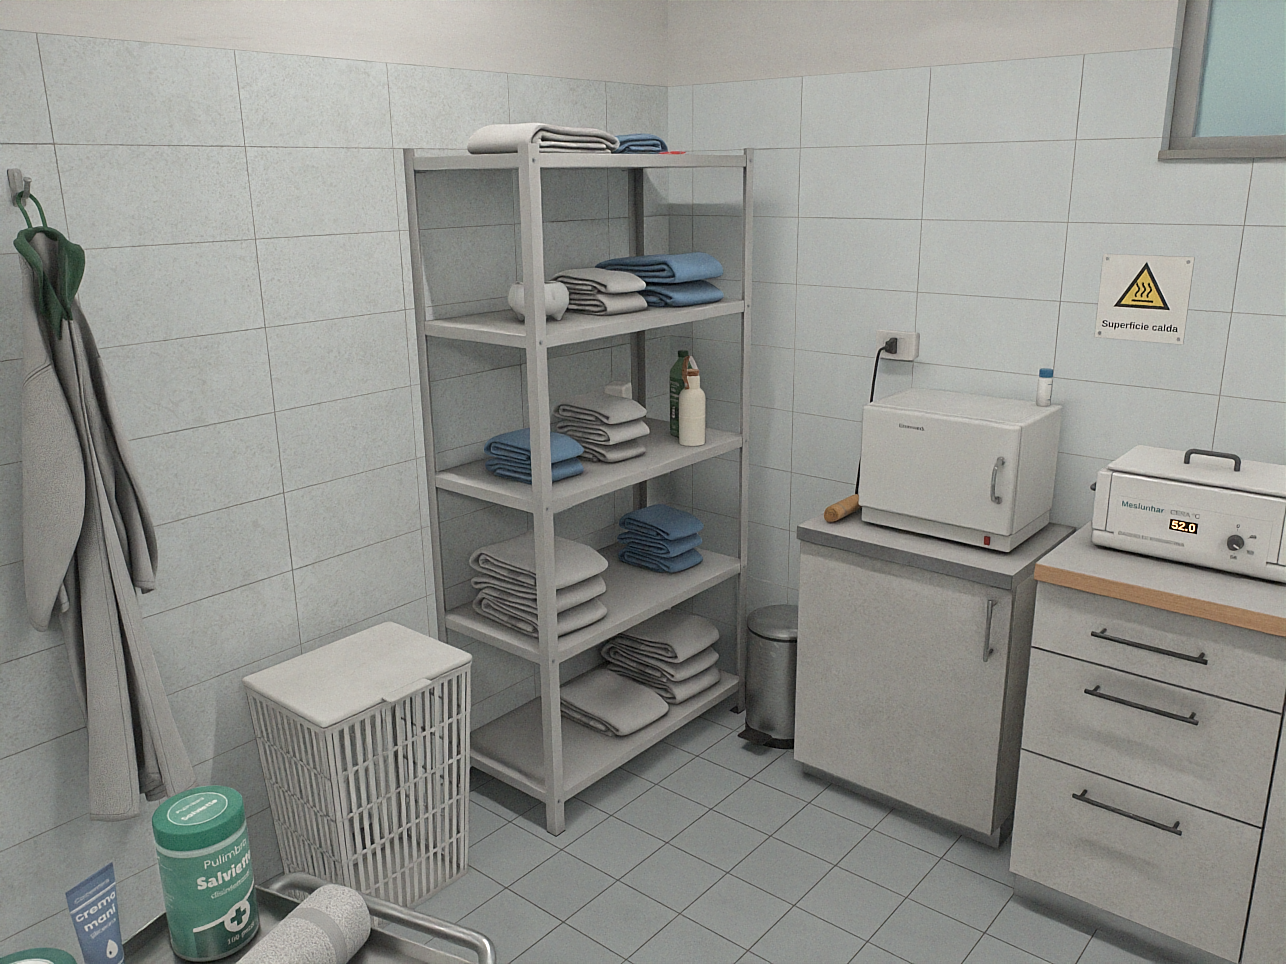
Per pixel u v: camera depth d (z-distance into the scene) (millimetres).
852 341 3140
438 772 2542
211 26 2215
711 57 3237
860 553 2757
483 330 2592
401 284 2699
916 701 2770
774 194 3200
